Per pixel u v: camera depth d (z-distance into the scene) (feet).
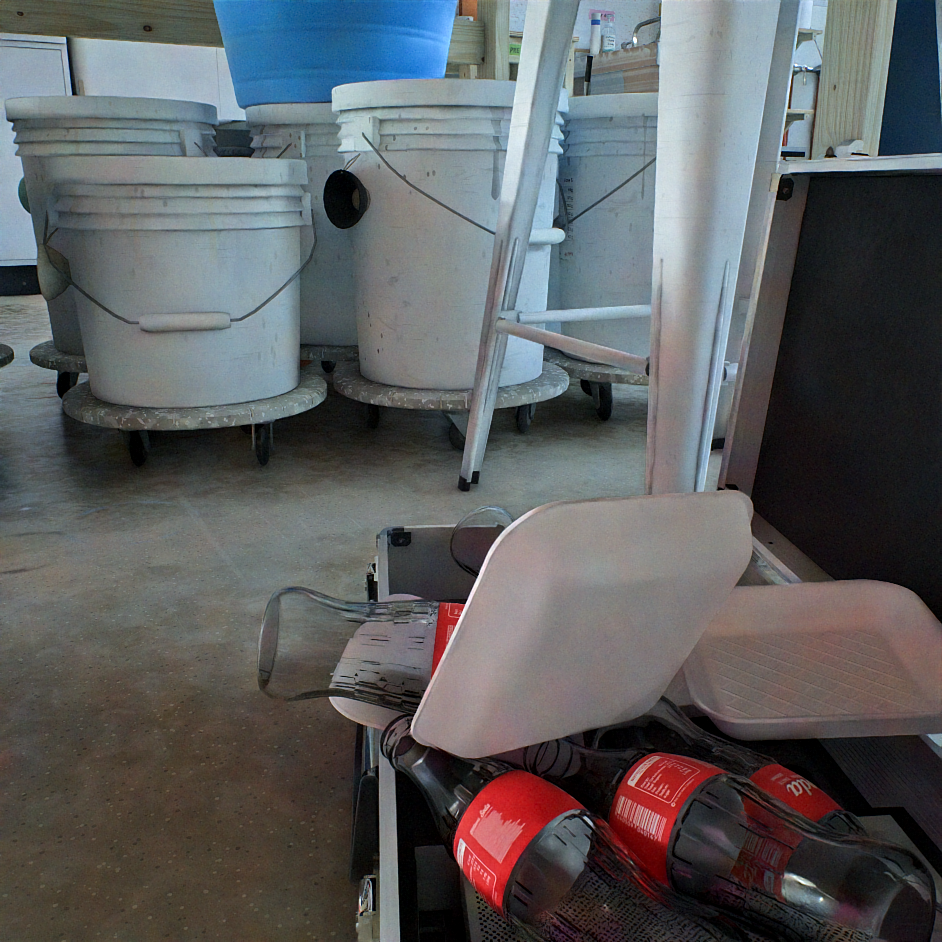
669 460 2.506
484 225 3.839
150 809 1.790
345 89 3.820
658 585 1.146
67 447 4.238
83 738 2.018
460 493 3.625
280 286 3.815
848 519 1.896
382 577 2.028
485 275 3.911
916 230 1.717
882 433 1.790
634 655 1.239
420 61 4.797
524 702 1.179
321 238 4.964
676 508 1.166
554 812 1.152
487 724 1.178
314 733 2.039
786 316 2.230
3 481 3.752
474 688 1.154
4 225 9.513
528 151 3.139
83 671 2.295
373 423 4.500
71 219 3.578
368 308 4.112
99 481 3.756
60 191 3.561
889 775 1.548
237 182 3.491
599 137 4.299
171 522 3.305
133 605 2.654
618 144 4.274
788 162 2.085
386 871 1.161
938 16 2.866
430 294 3.918
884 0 4.175
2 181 9.403
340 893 1.579
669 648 1.276
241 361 3.743
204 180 3.427
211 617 2.582
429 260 3.871
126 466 3.956
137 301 3.568
